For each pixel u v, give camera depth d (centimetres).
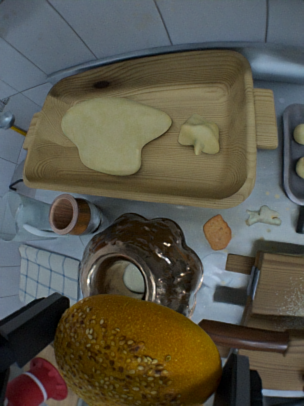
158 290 29.2
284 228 31.5
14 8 27.3
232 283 33.1
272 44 28.3
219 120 38.2
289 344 17.1
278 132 34.9
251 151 26.7
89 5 28.7
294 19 21.5
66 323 6.7
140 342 5.4
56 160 51.0
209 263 35.5
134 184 40.9
